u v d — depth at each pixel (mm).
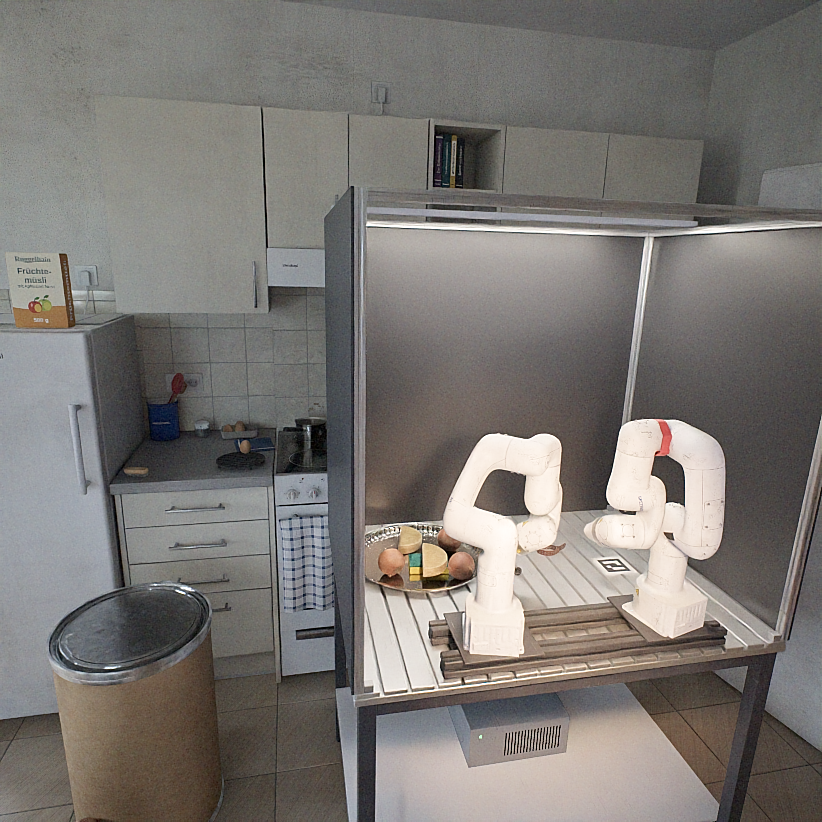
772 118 2310
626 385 1948
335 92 2324
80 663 1458
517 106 2484
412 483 1882
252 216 2075
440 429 1853
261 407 2581
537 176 2249
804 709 2074
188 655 1541
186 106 1945
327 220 1476
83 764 1507
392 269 1693
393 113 2389
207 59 2205
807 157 2161
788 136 2240
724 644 1336
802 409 1298
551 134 2219
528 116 2504
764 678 1386
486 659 1196
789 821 1780
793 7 2148
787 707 2132
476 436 1885
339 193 2115
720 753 2024
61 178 2206
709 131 2654
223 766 1922
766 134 2341
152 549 2058
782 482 1357
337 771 1914
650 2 2137
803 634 2055
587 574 1624
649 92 2586
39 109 2136
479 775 1648
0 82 2091
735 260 1481
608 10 2212
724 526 1545
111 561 1974
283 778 1883
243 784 1859
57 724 2076
